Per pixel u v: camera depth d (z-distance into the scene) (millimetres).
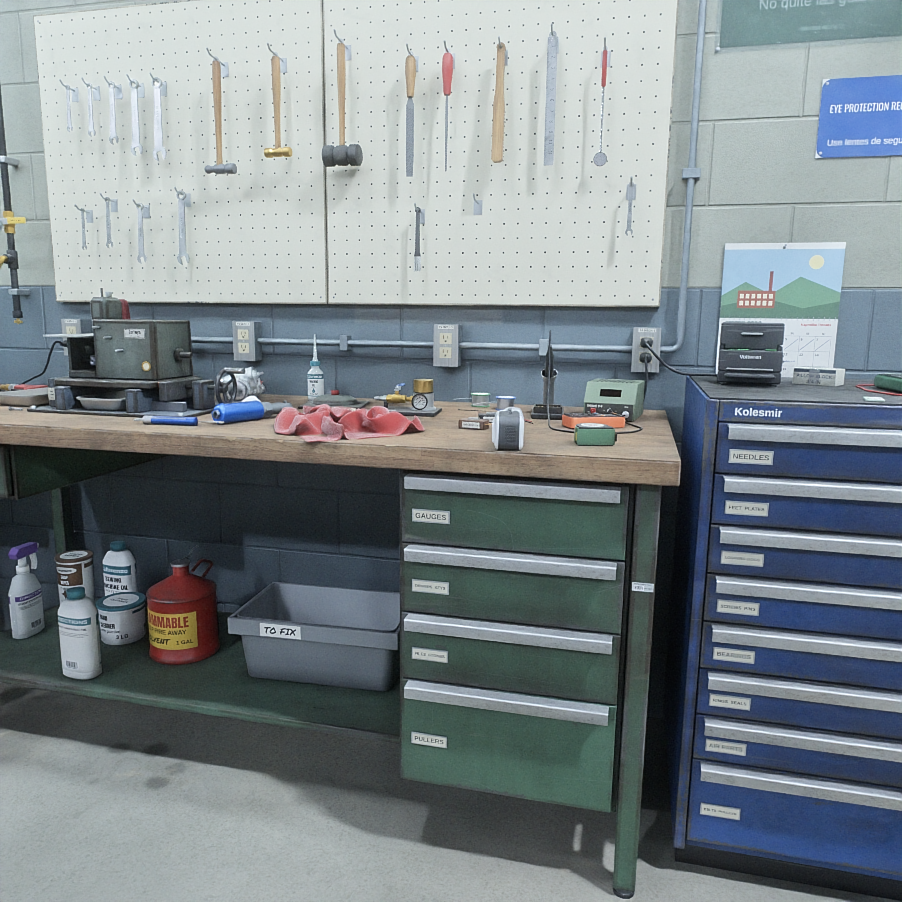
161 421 1608
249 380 2049
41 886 1496
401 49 1978
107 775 1858
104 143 2232
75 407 1811
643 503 1338
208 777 1855
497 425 1337
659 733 2078
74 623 1919
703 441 1379
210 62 2110
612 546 1365
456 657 1479
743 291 1897
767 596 1367
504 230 1995
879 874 1454
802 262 1853
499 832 1670
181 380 1815
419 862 1575
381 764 1918
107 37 2172
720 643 1433
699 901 1479
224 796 1783
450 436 1508
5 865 1552
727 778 1445
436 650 1486
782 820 1463
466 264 2035
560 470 1326
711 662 1443
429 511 1438
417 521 1448
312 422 1533
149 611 2044
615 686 1410
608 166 1905
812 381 1649
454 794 1801
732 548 1396
